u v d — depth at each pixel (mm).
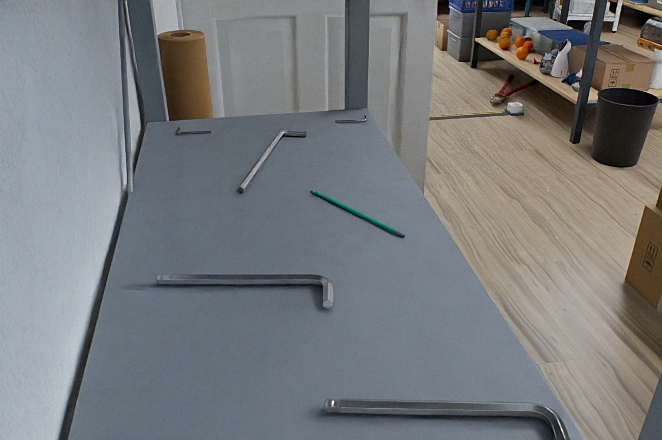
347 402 470
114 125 801
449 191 2740
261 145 943
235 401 486
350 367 519
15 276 410
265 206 771
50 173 508
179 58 1056
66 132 567
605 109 2868
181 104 1097
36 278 451
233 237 706
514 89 3910
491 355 530
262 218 744
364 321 572
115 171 781
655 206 1978
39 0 516
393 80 2272
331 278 633
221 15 2100
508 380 504
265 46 2168
